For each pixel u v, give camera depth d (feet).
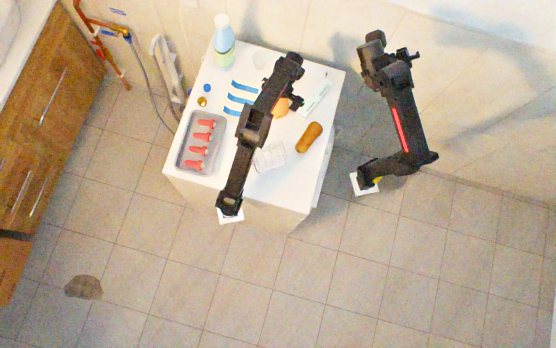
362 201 7.642
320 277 7.231
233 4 4.705
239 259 7.190
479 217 7.756
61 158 6.831
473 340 7.180
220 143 4.682
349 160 7.819
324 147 4.874
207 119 4.826
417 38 4.398
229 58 4.746
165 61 6.118
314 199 4.987
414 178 7.841
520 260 7.615
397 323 7.146
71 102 6.651
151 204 7.298
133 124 7.635
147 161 7.486
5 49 5.031
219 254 7.182
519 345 7.225
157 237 7.164
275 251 7.278
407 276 7.364
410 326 7.152
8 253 6.298
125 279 6.944
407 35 4.397
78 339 6.651
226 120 4.756
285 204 4.664
